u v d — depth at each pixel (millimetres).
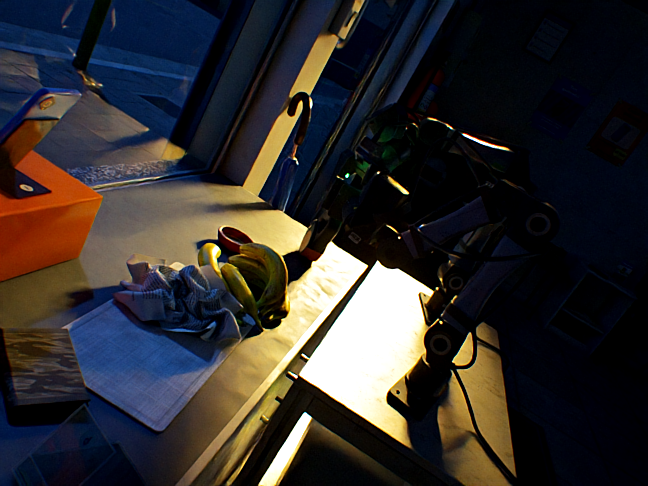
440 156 4389
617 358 4451
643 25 3970
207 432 649
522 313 4250
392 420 893
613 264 4330
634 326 4377
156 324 778
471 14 3454
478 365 1291
